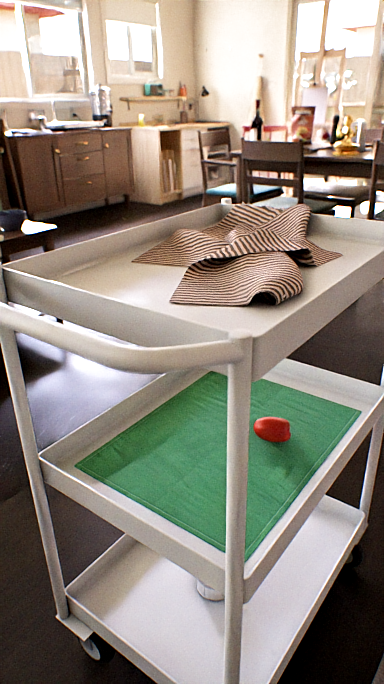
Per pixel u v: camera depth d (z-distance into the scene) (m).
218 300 0.657
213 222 1.074
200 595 1.011
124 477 0.837
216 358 0.436
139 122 5.378
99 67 5.119
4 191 4.172
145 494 0.800
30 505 1.430
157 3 5.534
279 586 1.026
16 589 1.183
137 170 5.611
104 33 5.045
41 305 0.655
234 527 0.548
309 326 0.562
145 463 0.868
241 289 0.670
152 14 5.523
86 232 4.462
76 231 4.505
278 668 0.843
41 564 1.246
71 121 5.011
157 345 0.545
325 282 0.720
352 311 2.685
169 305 0.650
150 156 5.429
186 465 0.860
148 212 5.221
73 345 0.431
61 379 2.083
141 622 0.961
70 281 0.747
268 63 5.689
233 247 0.774
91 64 5.013
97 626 0.934
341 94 5.086
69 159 4.558
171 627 0.950
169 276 0.759
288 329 0.516
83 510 1.408
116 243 0.858
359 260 0.814
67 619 0.981
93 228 4.600
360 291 0.683
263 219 1.007
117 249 0.863
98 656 0.993
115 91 5.362
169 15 5.713
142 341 0.558
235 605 0.605
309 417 0.984
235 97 6.080
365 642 1.051
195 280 0.732
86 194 4.817
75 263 0.796
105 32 5.052
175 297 0.671
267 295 0.660
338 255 0.836
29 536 1.327
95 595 1.015
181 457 0.881
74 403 1.914
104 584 1.038
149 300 0.668
